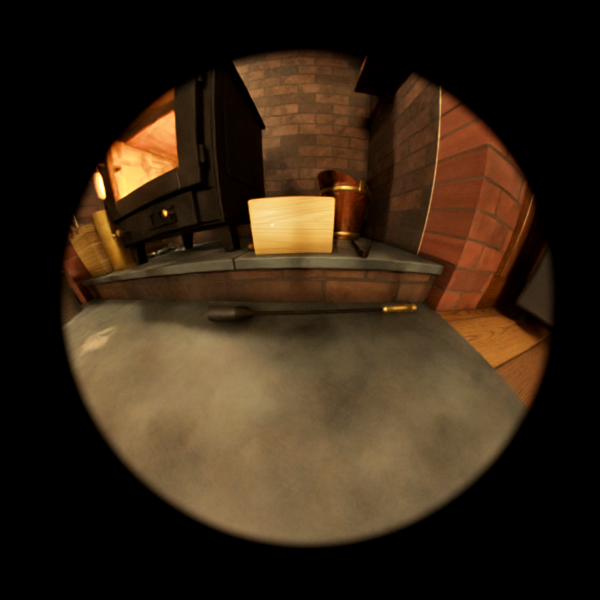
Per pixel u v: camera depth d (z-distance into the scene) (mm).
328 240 294
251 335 250
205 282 327
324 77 320
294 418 130
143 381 130
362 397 149
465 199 181
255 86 340
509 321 238
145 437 72
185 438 89
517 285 256
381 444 98
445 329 245
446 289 276
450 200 221
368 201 541
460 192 187
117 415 74
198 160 197
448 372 157
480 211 162
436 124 165
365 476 74
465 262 230
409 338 235
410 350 209
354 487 67
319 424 124
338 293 344
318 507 54
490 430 66
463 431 81
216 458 82
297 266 290
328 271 311
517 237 177
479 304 309
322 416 132
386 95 246
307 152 608
